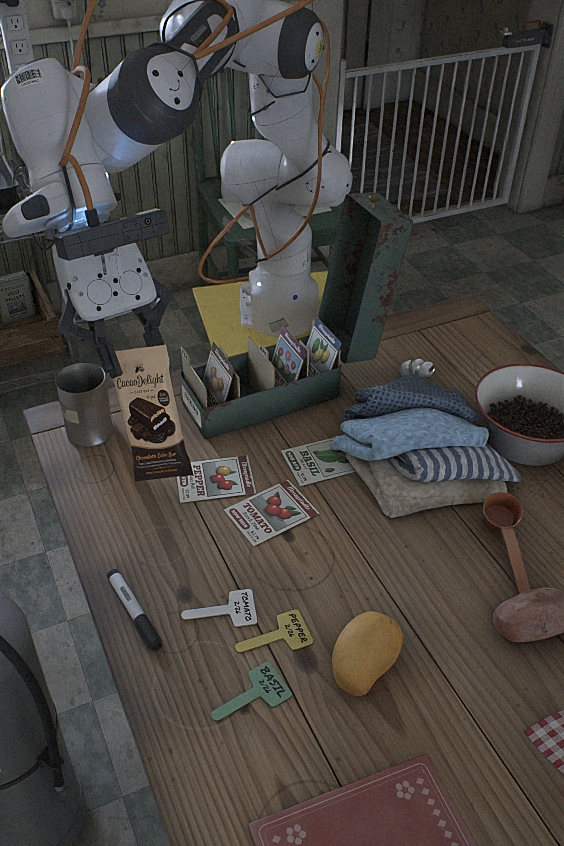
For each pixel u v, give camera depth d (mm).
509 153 3472
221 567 1136
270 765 927
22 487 2281
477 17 3875
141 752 936
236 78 2644
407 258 3237
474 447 1246
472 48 3967
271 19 983
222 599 1096
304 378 1345
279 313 1722
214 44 1015
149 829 1600
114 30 2388
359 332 1336
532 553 1161
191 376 1314
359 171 3809
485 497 1224
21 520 2191
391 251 1261
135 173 2699
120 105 920
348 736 954
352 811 884
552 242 3347
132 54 922
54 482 1253
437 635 1058
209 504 1223
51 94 922
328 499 1234
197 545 1164
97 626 1062
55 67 935
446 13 4075
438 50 4213
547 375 1354
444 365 1485
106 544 1164
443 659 1031
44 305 2449
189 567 1135
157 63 920
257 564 1140
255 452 1309
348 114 4341
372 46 4184
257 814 886
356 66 4226
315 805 889
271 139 1463
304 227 1518
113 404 1392
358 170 3817
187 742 946
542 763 932
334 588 1111
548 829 880
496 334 1559
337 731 958
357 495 1241
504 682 1008
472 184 3736
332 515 1210
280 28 1219
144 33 2441
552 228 3435
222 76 2621
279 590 1108
